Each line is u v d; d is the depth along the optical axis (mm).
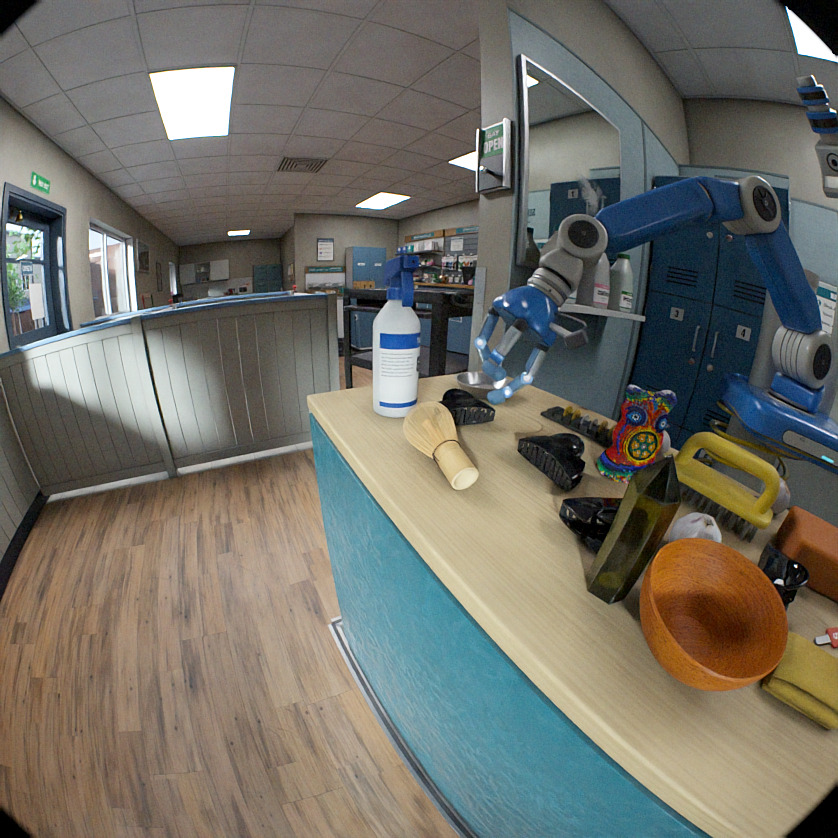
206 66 912
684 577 168
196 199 3678
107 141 1261
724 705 84
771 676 76
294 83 1372
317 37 905
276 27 746
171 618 888
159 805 256
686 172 972
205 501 1559
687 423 1069
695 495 271
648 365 1193
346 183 4016
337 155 2901
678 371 1070
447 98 1679
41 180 885
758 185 208
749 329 752
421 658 311
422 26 858
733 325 810
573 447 346
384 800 450
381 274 6830
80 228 1733
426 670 306
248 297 2832
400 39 983
